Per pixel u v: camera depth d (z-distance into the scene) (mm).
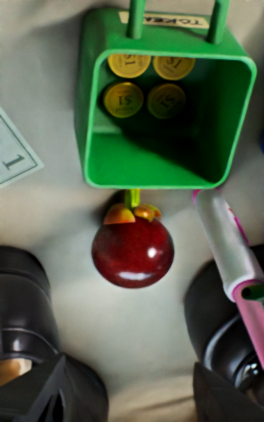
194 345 507
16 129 398
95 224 461
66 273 488
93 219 458
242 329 462
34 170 421
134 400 615
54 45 367
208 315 484
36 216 447
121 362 572
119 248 414
